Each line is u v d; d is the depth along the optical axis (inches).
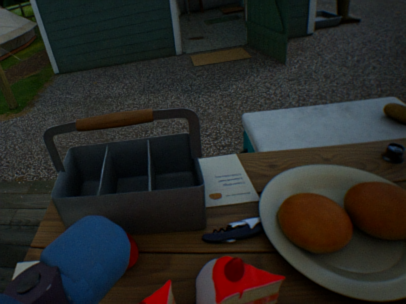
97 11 147.40
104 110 111.89
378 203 13.42
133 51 155.15
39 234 20.59
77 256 2.61
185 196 16.08
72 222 18.66
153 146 21.62
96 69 163.04
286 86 93.84
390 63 89.21
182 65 135.73
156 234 18.20
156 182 22.45
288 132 33.97
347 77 88.73
